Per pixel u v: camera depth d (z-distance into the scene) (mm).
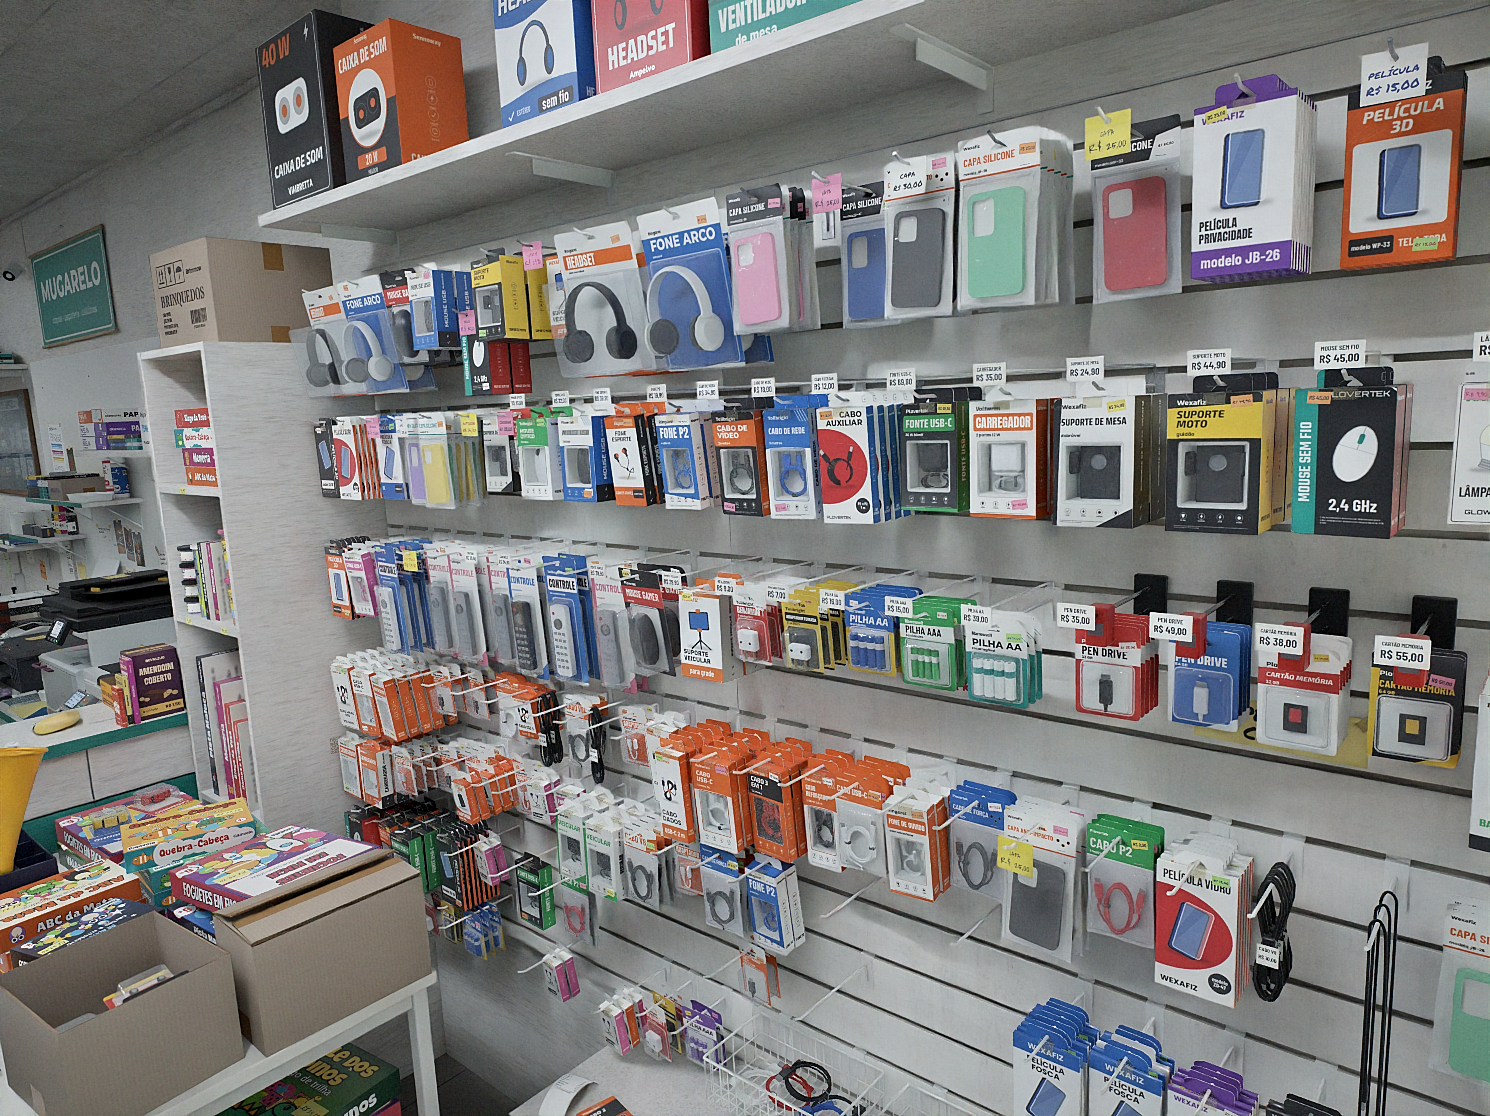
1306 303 1162
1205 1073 1290
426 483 2104
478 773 2206
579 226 1957
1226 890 1223
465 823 2417
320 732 2516
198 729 2666
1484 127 1033
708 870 1790
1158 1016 1411
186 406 2587
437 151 1971
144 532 4204
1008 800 1445
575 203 1980
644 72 1473
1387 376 1019
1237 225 1037
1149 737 1374
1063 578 1409
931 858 1484
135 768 2598
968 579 1458
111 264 4047
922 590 1562
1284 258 1015
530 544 2060
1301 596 1212
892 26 1214
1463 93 955
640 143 1702
